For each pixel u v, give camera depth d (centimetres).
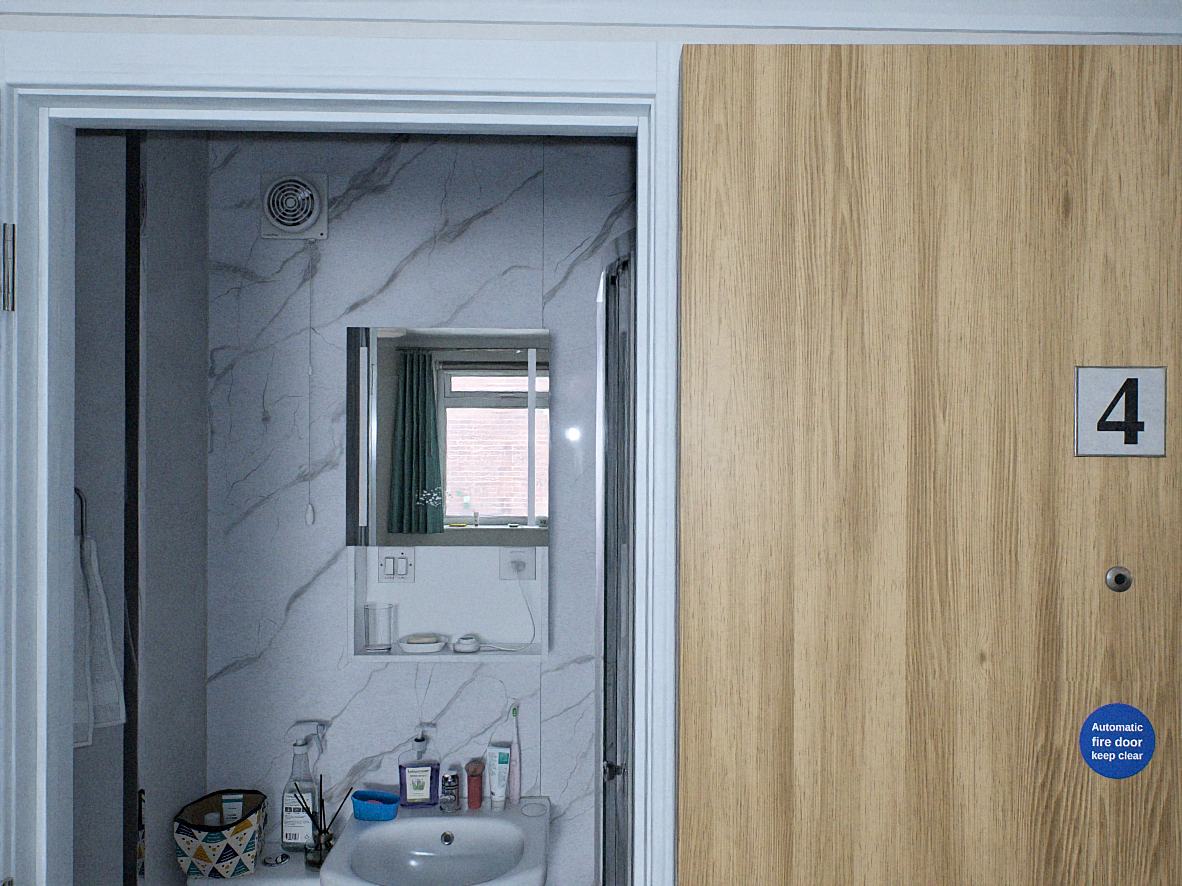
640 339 104.7
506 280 203.2
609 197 203.8
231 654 201.7
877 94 84.7
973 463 84.7
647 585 102.4
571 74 99.2
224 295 201.4
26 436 100.8
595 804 201.9
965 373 84.7
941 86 84.7
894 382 84.8
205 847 182.3
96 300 169.6
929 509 84.8
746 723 85.0
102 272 169.6
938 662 84.8
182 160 188.4
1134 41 102.4
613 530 204.0
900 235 84.7
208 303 201.3
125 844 169.9
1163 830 84.6
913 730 84.8
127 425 169.7
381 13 99.1
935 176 84.7
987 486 84.7
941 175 84.7
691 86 84.9
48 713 103.4
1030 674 84.7
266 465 201.8
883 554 84.8
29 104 101.1
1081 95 84.5
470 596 202.3
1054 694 84.7
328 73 98.6
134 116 103.0
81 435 169.6
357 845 180.8
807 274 84.8
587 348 203.7
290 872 186.9
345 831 185.4
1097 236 84.6
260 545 201.8
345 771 202.5
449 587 202.2
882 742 84.9
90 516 169.7
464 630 202.3
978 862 84.8
